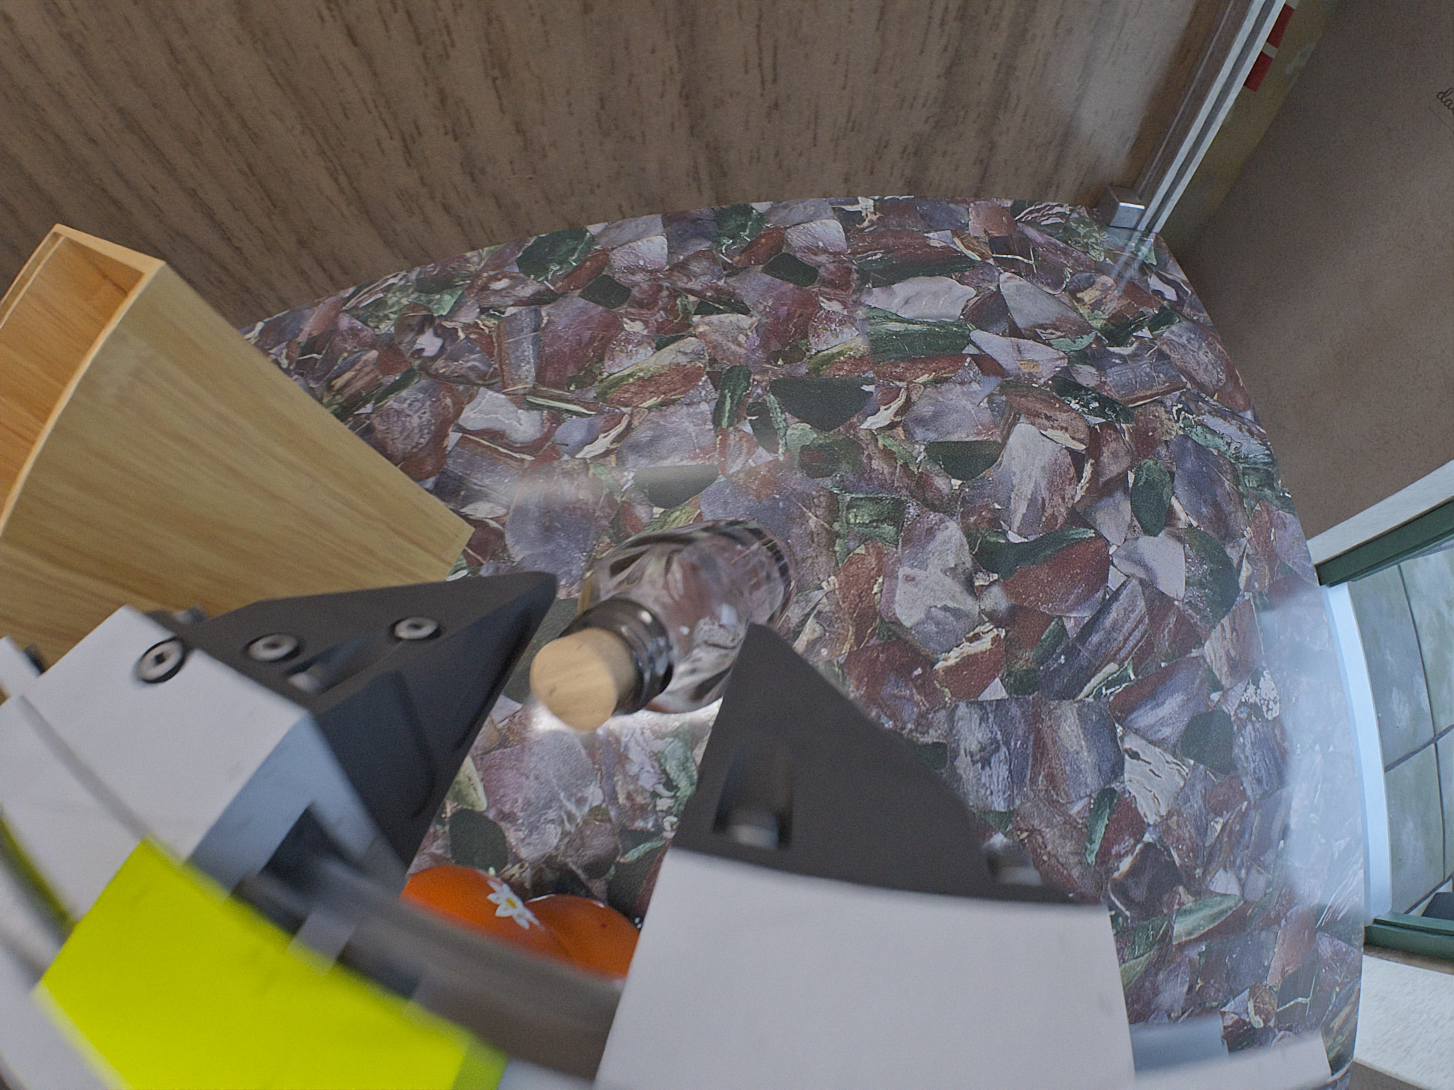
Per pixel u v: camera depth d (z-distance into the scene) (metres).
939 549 0.306
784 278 0.379
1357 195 0.501
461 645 0.077
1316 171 0.565
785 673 0.087
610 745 0.279
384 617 0.074
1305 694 0.257
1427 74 0.273
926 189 0.402
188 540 0.149
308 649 0.059
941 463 0.324
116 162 0.209
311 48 0.213
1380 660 0.983
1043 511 0.310
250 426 0.161
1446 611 0.994
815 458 0.329
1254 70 0.452
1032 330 0.356
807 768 0.062
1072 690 0.274
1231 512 0.303
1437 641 0.969
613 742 0.279
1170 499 0.308
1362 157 0.460
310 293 0.411
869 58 0.293
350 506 0.226
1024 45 0.273
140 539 0.129
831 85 0.314
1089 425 0.328
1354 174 0.490
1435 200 0.359
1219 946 0.213
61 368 0.184
